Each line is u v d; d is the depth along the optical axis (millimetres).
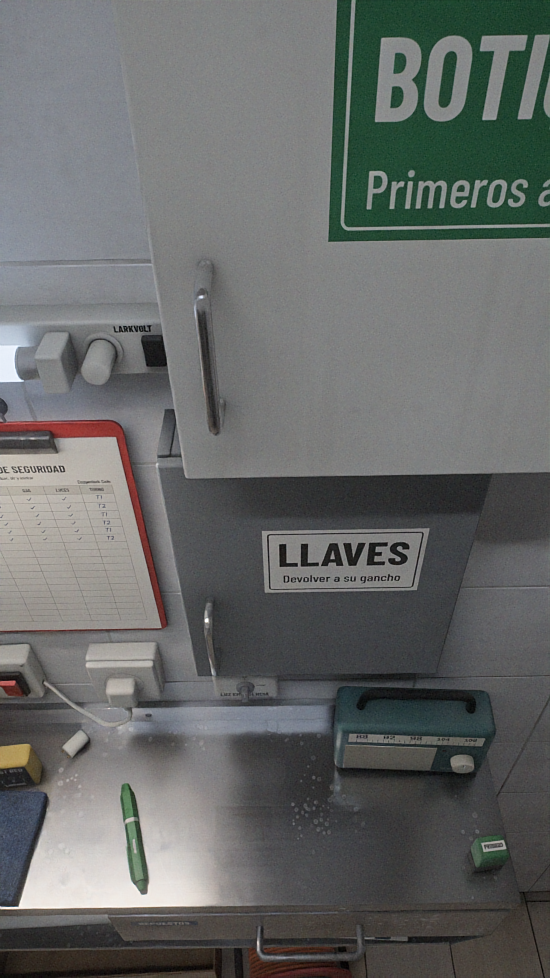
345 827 861
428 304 370
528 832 1337
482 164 318
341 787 898
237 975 1488
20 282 506
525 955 1522
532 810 1254
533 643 858
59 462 613
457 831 856
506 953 1525
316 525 587
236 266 353
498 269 356
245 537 597
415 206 332
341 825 863
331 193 327
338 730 841
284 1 274
